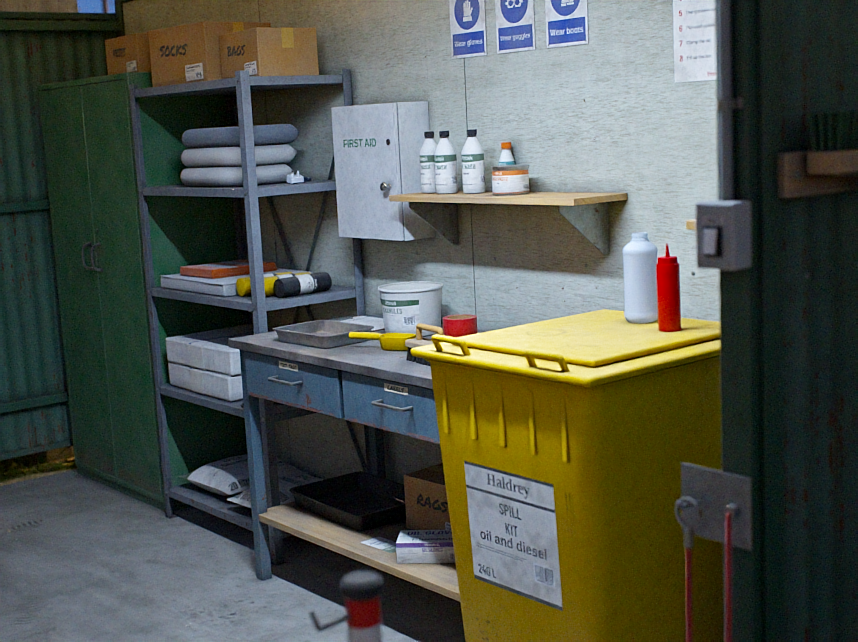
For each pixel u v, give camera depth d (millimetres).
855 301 2124
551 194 3680
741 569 2033
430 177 4059
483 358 2856
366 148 4266
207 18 5256
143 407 5210
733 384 1994
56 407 5865
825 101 2024
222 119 5188
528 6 3781
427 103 4209
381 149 4201
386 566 3747
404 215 4189
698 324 3052
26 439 5789
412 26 4222
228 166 4534
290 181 4554
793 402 2051
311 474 5114
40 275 5766
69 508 5324
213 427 5291
